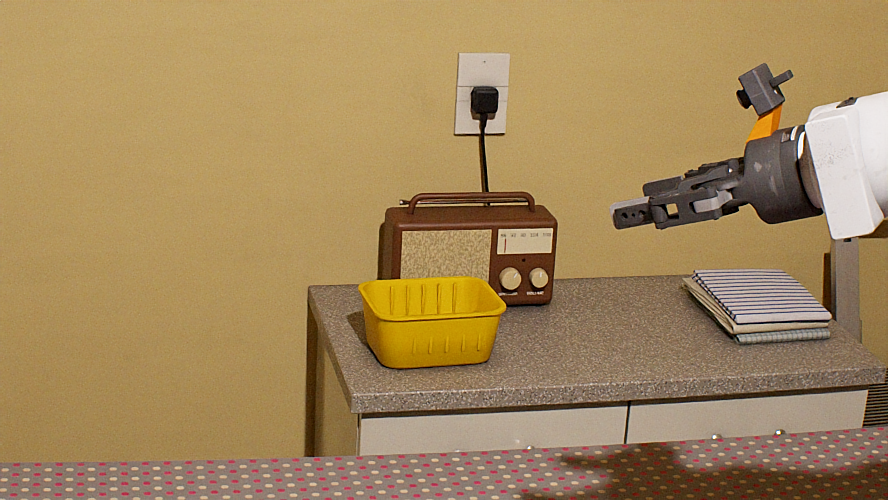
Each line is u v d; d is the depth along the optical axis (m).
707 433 2.162
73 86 2.255
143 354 2.386
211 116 2.305
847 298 2.423
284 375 2.438
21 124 2.256
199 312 2.384
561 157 2.423
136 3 2.240
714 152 2.468
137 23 2.248
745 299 2.297
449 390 2.054
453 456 1.897
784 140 1.272
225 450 2.454
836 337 2.271
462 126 2.368
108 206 2.313
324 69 2.317
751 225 2.515
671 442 1.952
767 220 1.292
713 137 2.461
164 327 2.380
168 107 2.290
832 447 1.945
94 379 2.383
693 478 1.858
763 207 1.280
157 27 2.255
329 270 2.404
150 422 2.419
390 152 2.370
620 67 2.400
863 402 2.198
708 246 2.511
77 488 1.769
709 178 1.308
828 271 2.566
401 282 2.201
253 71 2.298
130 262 2.343
